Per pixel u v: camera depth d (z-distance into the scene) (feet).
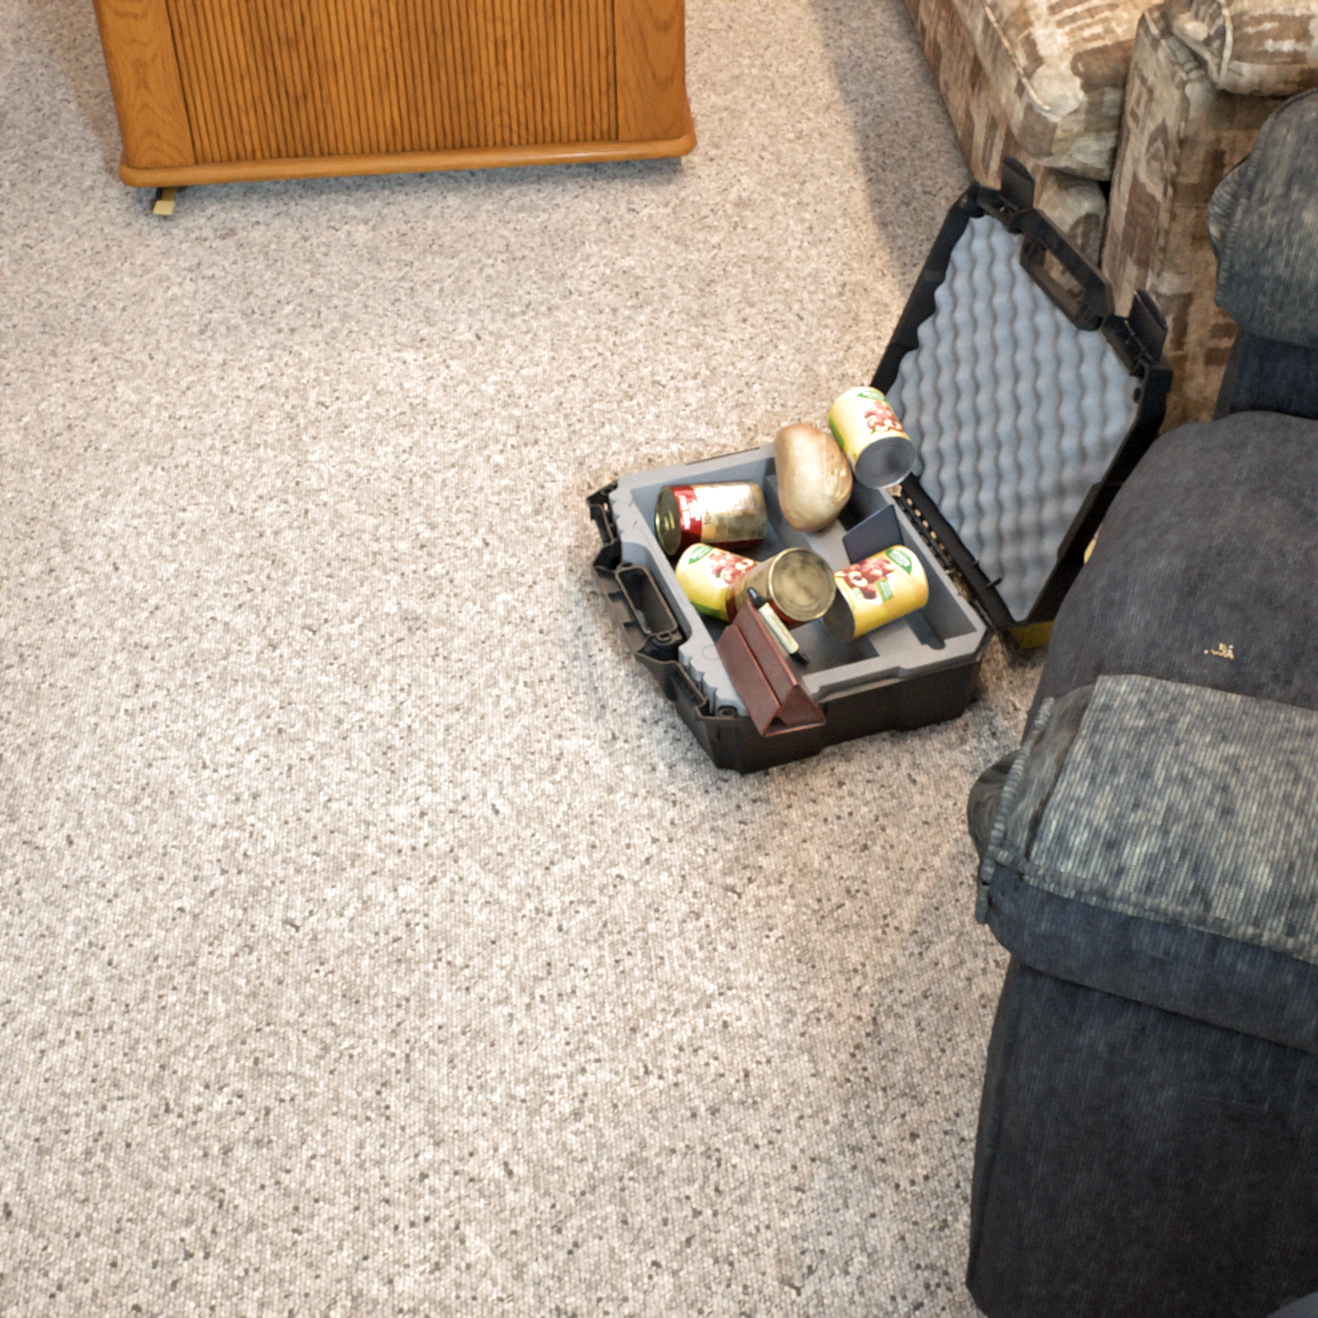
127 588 8.150
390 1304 5.845
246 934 6.846
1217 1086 4.420
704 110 10.931
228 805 7.278
